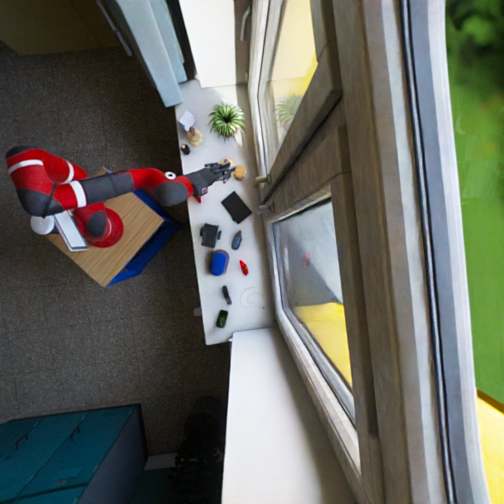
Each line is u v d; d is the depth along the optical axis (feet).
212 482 7.736
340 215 1.487
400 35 1.023
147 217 6.320
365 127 1.106
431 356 1.083
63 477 5.995
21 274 8.588
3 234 8.519
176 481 6.141
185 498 7.333
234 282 6.023
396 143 1.045
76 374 8.772
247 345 5.275
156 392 8.859
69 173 4.760
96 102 8.406
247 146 5.897
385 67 1.034
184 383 8.868
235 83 5.812
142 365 8.809
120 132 8.465
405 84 1.032
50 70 8.330
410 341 1.088
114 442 7.076
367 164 1.128
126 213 6.305
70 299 8.659
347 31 1.145
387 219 1.078
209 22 4.079
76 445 6.976
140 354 8.791
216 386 8.897
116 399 8.838
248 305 6.053
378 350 1.240
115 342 8.755
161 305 8.736
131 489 7.532
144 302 8.719
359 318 1.464
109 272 6.356
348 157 1.424
